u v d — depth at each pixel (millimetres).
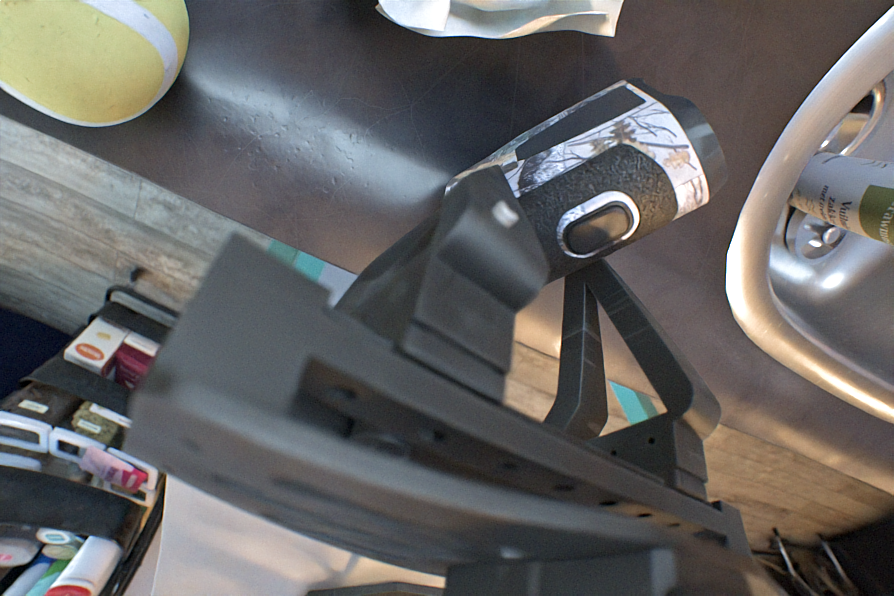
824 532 2357
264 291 51
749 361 256
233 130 175
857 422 302
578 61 168
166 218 1137
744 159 189
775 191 196
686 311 231
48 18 96
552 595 54
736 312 233
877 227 270
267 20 154
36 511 635
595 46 165
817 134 182
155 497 946
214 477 53
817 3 156
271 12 153
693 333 239
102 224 1129
